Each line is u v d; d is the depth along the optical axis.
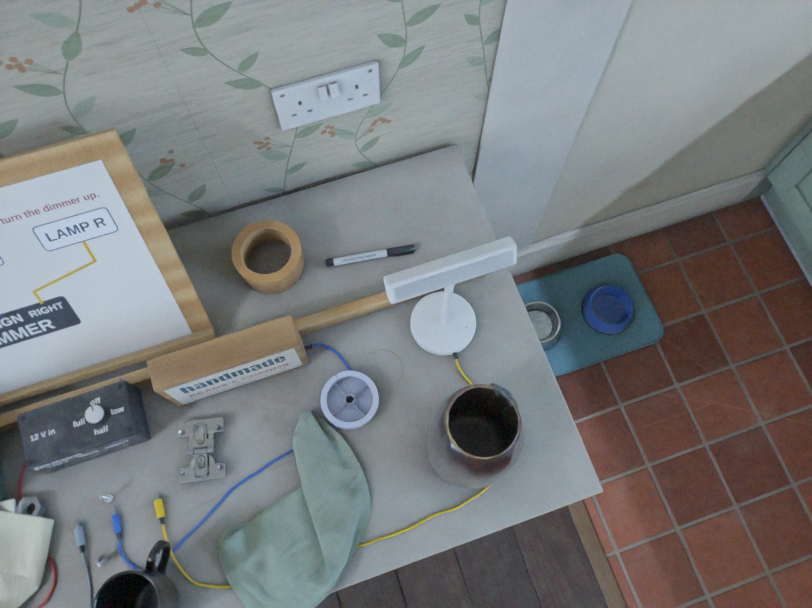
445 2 0.872
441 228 1.125
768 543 1.696
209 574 0.951
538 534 1.697
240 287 1.088
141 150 0.935
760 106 1.483
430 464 1.002
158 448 1.006
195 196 1.077
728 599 1.654
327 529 0.952
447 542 0.967
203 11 0.759
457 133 1.167
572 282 1.909
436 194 1.145
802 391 1.820
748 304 1.897
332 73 0.918
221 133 0.959
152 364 0.934
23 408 0.993
